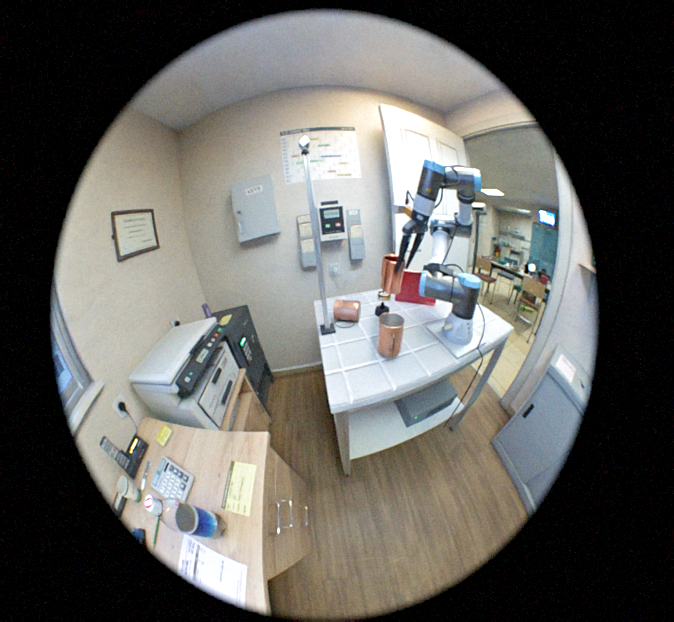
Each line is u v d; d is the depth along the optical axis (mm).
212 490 233
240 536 147
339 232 994
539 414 244
